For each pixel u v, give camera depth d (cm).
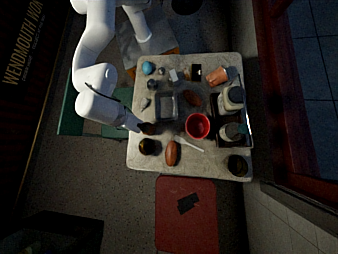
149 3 77.9
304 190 65.5
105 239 132.8
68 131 81.7
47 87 171.7
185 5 180.7
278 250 74.0
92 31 41.7
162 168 70.2
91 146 158.5
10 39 137.6
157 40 103.8
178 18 180.8
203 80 77.7
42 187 156.7
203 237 81.2
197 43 166.9
